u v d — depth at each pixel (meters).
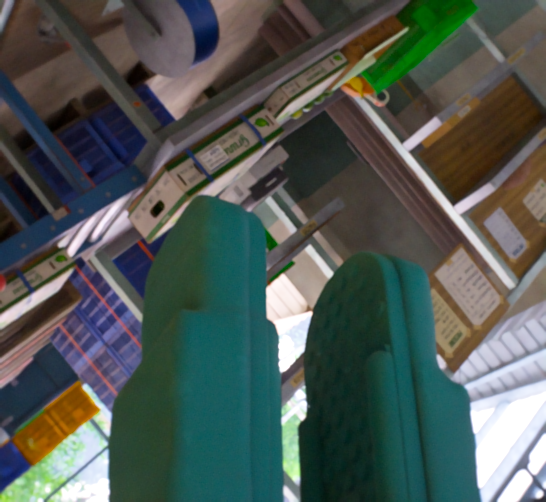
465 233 3.748
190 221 0.144
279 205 3.300
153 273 0.155
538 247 3.941
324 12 5.433
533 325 9.130
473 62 5.625
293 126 3.533
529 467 7.560
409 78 5.296
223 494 0.111
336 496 0.142
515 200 3.986
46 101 4.183
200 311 0.127
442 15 3.030
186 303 0.135
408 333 0.145
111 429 0.139
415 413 0.136
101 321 4.573
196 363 0.121
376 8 2.956
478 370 10.026
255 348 0.128
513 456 8.589
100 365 4.888
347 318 0.157
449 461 0.132
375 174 7.764
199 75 6.019
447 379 0.143
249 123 2.565
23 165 2.888
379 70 3.232
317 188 7.399
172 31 2.912
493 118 4.135
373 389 0.137
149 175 2.429
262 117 2.606
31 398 6.003
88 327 4.718
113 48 4.226
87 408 7.994
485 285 3.622
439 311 3.452
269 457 0.119
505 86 4.277
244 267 0.136
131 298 2.878
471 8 3.124
